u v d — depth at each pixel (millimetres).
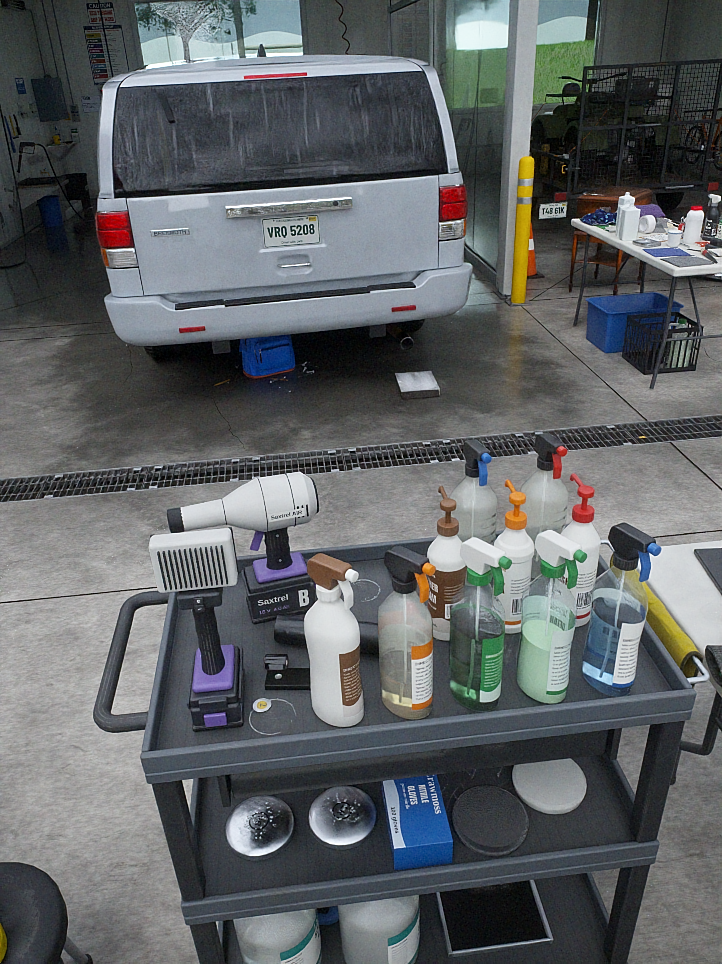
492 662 1056
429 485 3511
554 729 1081
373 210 3985
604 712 1075
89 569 3034
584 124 8137
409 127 3893
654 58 12472
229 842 1304
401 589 1008
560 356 4926
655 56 12459
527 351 5039
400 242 4103
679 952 1641
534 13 5215
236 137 3746
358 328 5655
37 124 10902
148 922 1754
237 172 3790
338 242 4024
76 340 5721
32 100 10777
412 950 1446
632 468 3562
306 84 3743
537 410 4197
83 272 7742
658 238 4505
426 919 1560
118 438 4130
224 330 4066
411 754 1111
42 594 2900
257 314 4044
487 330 5469
